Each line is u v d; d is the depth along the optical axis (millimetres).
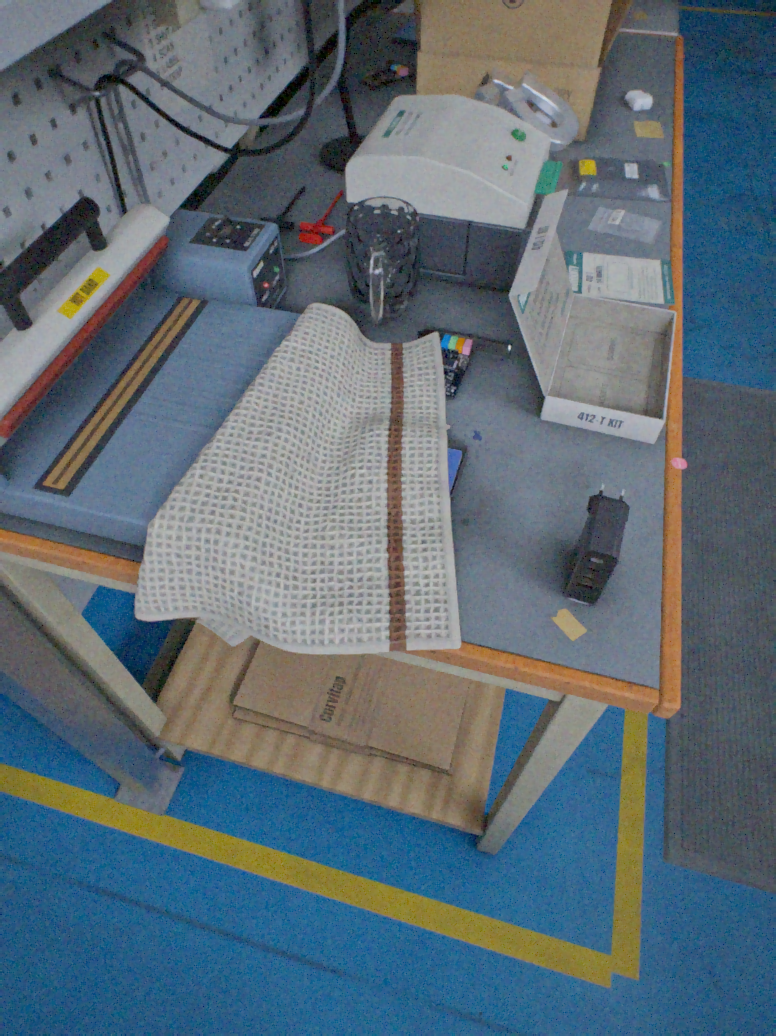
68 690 920
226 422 646
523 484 685
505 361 802
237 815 1281
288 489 640
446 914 1177
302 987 1116
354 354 771
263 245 782
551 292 744
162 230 712
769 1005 1094
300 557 622
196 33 907
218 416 673
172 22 462
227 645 1315
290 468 649
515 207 788
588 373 784
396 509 653
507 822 1004
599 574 557
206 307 786
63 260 752
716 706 1398
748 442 1855
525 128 874
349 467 675
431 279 907
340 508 650
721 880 1205
